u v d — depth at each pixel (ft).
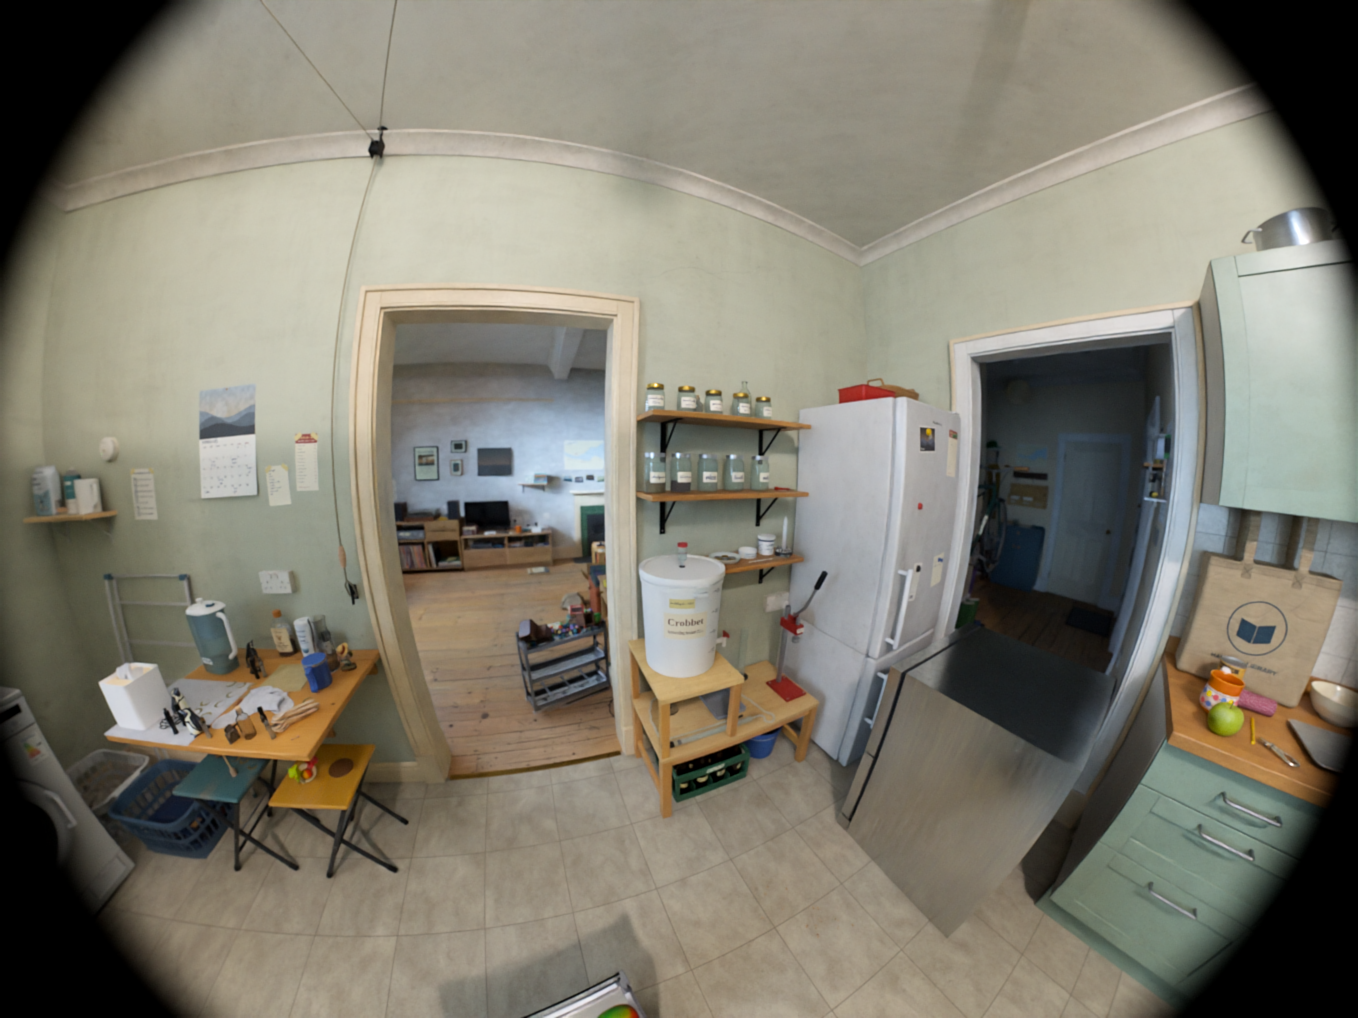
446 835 2.857
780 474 5.379
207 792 1.201
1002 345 3.499
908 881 2.160
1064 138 1.585
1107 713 2.190
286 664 2.487
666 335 4.351
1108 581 7.490
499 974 1.449
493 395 14.119
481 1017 1.028
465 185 2.964
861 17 1.278
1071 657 5.627
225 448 2.228
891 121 2.398
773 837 3.284
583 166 3.462
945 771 2.195
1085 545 8.458
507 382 14.284
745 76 2.187
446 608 9.739
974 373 4.149
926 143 2.552
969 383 4.134
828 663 4.762
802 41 1.666
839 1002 1.242
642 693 4.791
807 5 1.284
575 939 1.955
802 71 2.019
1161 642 1.703
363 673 2.811
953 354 4.240
